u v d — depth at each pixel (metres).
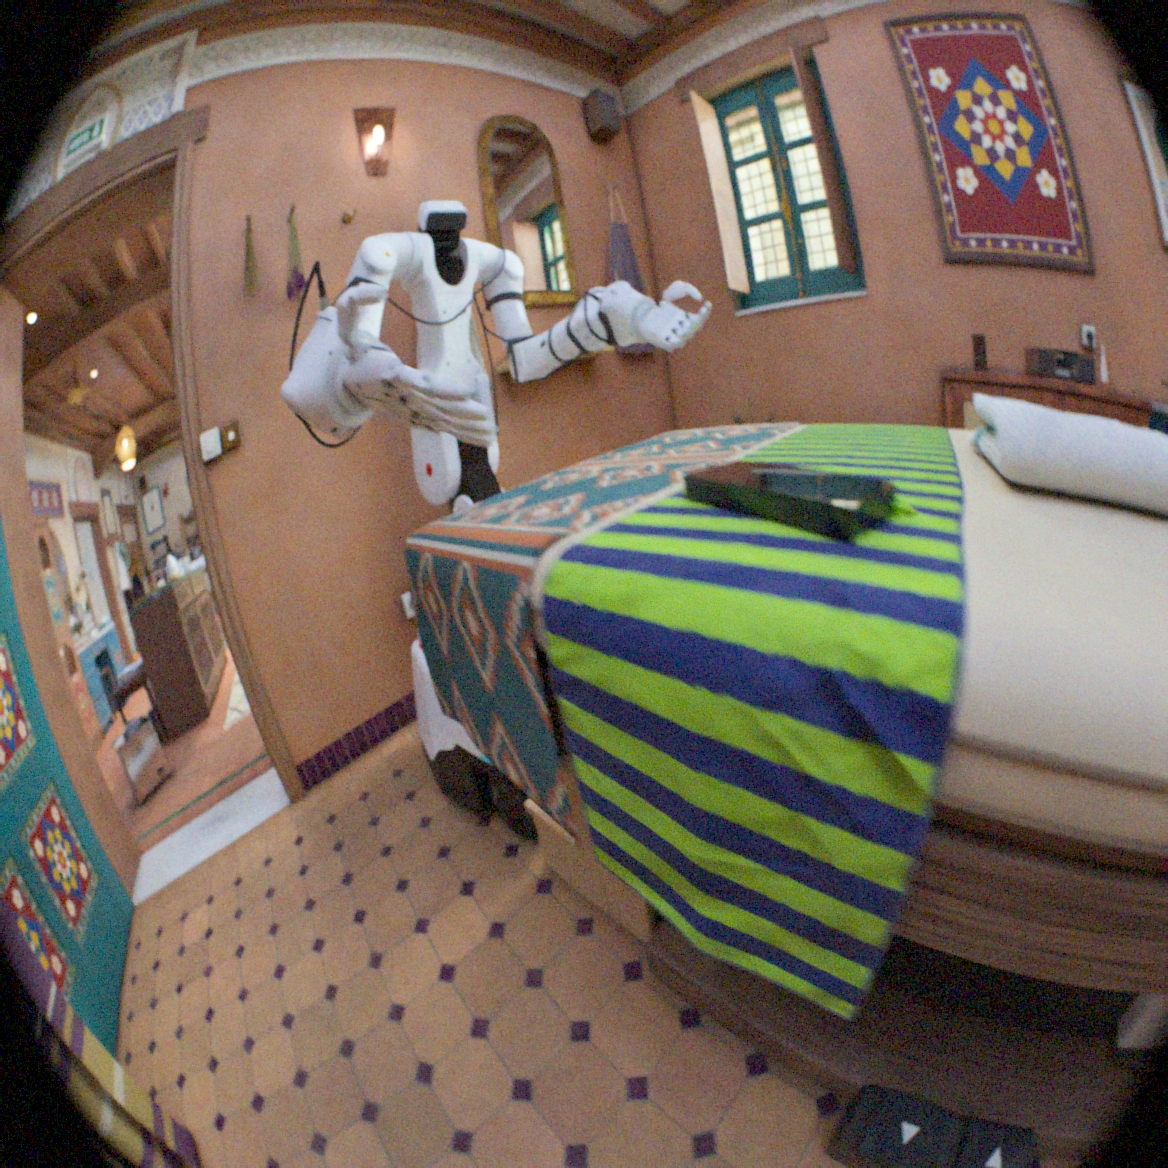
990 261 1.024
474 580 0.405
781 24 1.189
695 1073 0.499
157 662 1.665
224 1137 0.238
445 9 1.097
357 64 0.960
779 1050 0.442
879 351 1.617
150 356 2.420
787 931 0.220
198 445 0.901
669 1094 0.478
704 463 0.531
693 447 0.688
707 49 1.525
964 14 0.489
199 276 0.782
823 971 0.205
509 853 1.009
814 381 1.930
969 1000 0.314
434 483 1.015
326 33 0.790
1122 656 0.070
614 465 0.681
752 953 0.251
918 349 1.462
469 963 0.746
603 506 0.429
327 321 0.341
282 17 0.608
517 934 0.804
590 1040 0.587
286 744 1.237
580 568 0.301
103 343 1.498
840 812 0.171
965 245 1.091
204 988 0.532
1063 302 0.793
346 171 1.098
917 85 0.899
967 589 0.149
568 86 1.728
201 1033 0.419
